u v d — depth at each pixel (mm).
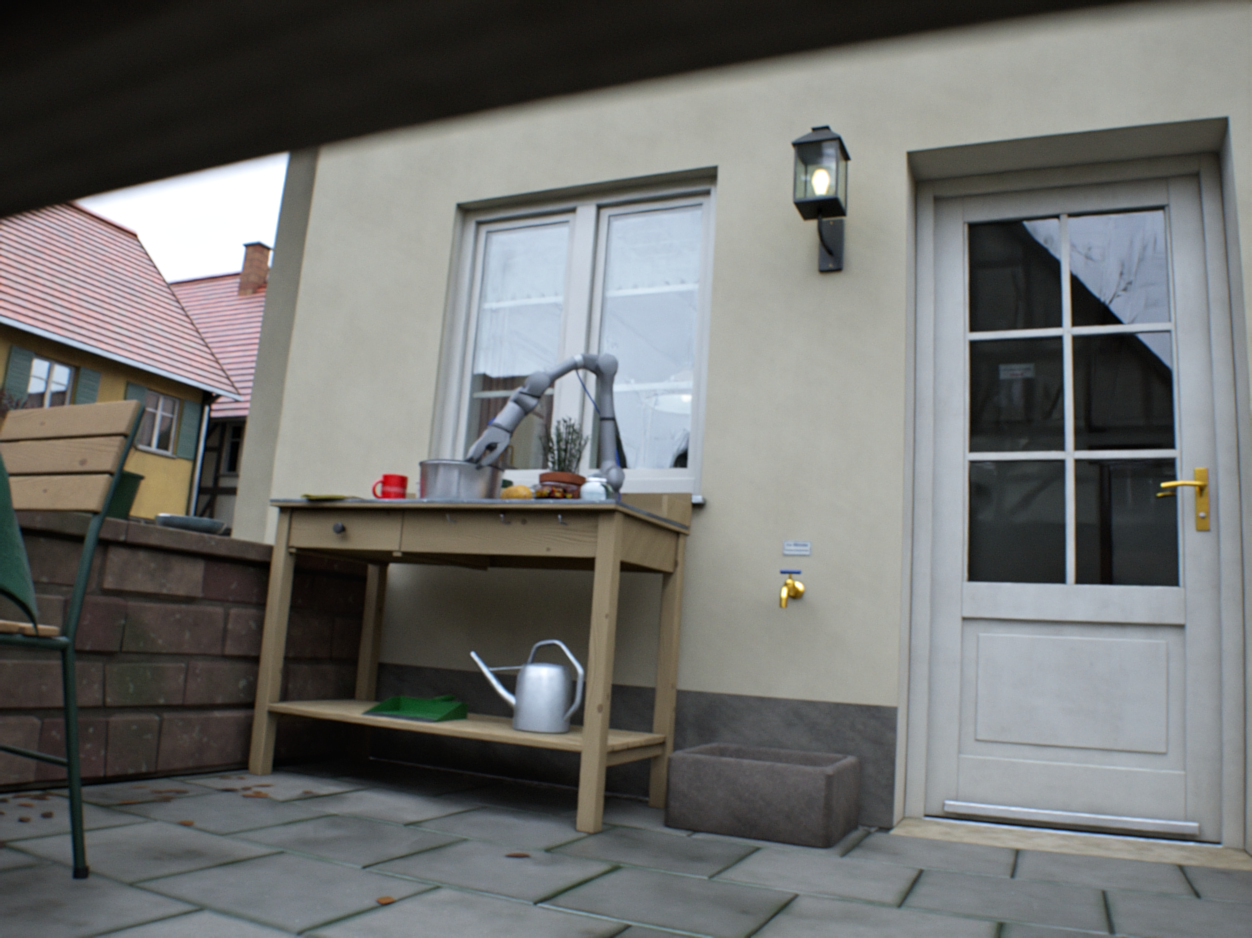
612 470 2870
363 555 3155
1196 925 1760
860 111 3171
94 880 1615
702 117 3410
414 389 3695
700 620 3066
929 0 55
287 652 3155
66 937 1318
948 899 1926
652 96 3513
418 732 3404
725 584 3055
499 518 2704
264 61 65
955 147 3031
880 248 3056
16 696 2286
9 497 1344
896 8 56
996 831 2728
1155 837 2697
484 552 2703
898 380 2955
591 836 2377
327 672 3336
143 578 2645
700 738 2993
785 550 2996
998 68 3007
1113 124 2830
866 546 2900
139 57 65
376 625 3388
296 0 59
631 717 3097
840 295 3081
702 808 2519
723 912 1760
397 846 2109
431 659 3439
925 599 3010
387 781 2972
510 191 3690
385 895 1714
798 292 3141
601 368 2925
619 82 66
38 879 1579
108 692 2535
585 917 1672
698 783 2536
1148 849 2515
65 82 69
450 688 3385
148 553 2661
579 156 3592
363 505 2855
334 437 3812
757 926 1682
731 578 3051
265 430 8437
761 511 3053
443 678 3404
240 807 2375
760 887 1963
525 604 3328
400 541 2828
